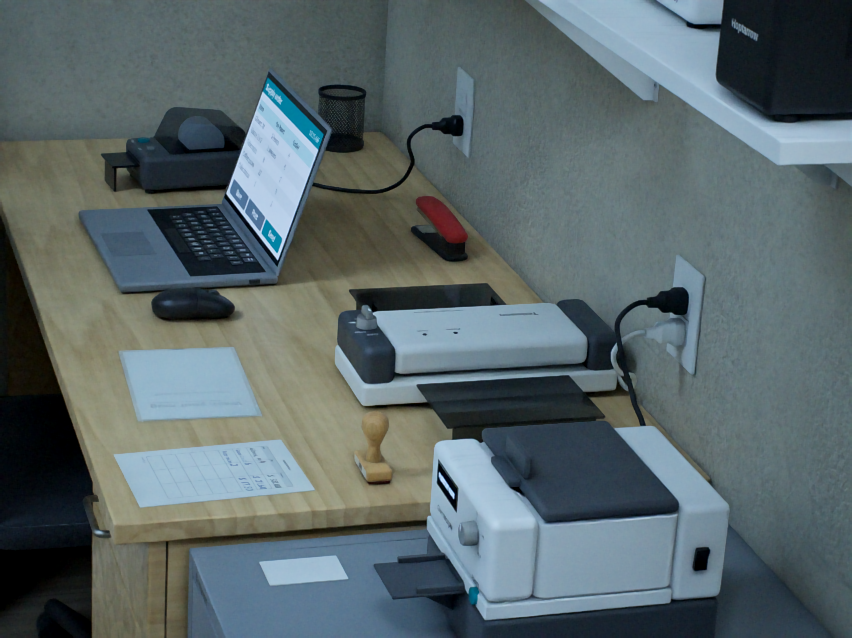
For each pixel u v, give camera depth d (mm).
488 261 3191
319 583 2288
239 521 2364
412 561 2193
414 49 3604
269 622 2203
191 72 3685
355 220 3333
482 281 3109
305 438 2561
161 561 2367
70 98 3641
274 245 3064
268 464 2484
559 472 2147
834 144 1587
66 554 3828
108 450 2496
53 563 3794
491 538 2062
